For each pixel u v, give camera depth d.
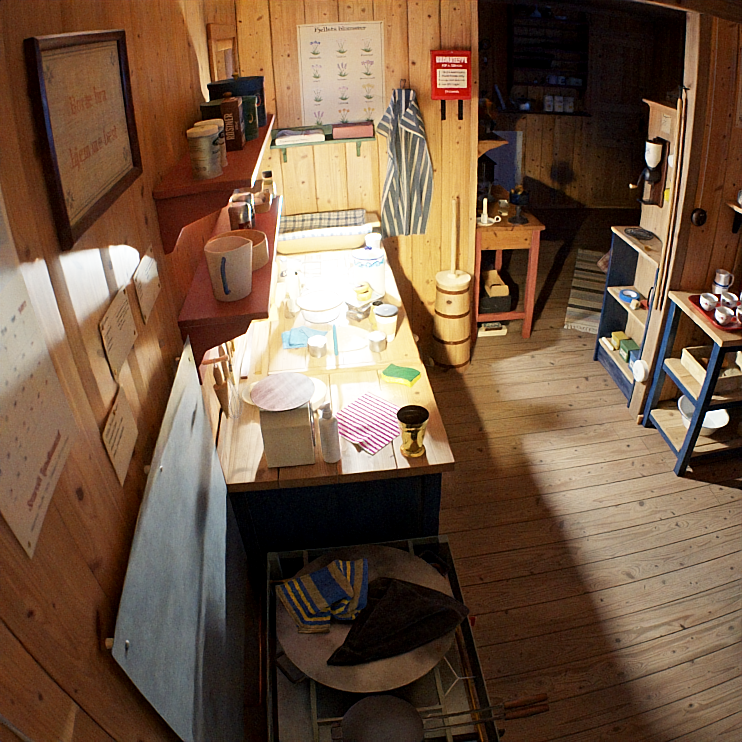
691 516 2.321
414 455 1.567
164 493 0.938
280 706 1.314
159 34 1.099
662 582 2.049
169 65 1.204
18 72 0.507
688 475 2.539
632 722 1.570
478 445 2.823
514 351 3.518
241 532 1.636
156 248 1.114
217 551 1.278
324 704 1.321
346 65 2.578
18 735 0.382
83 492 0.672
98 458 0.738
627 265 3.057
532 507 2.462
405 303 3.355
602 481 2.561
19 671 0.428
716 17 1.751
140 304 0.987
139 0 0.927
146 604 0.756
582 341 3.593
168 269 1.218
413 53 2.576
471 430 2.920
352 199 2.978
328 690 1.356
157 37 1.090
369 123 2.651
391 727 1.075
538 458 2.722
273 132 2.711
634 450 2.720
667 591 2.009
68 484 0.631
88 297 0.749
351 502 1.630
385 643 1.296
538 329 3.731
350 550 1.568
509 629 1.958
